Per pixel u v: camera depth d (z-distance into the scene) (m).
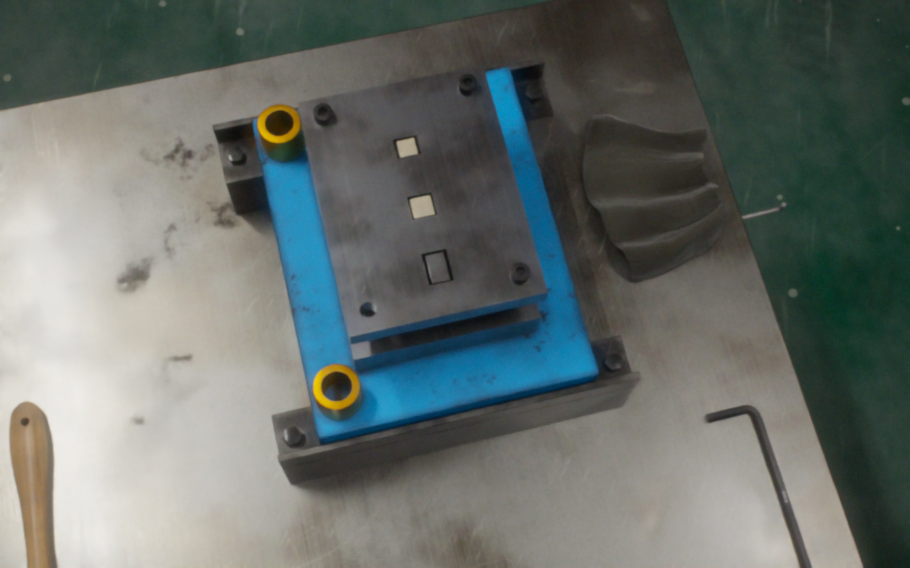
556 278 0.872
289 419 0.864
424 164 0.810
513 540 0.899
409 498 0.907
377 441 0.844
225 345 0.944
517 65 0.941
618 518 0.906
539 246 0.880
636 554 0.897
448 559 0.893
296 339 0.947
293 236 0.878
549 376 0.847
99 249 0.969
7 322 0.946
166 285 0.960
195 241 0.973
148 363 0.938
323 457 0.850
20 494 0.889
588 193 0.987
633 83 1.032
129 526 0.895
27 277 0.959
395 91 0.828
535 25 1.049
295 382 0.936
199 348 0.943
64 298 0.954
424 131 0.818
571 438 0.926
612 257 0.977
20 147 0.998
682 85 1.032
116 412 0.924
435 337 0.822
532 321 0.832
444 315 0.774
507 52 1.039
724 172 1.005
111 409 0.925
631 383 0.867
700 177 0.979
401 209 0.798
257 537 0.895
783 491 0.910
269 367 0.939
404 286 0.780
